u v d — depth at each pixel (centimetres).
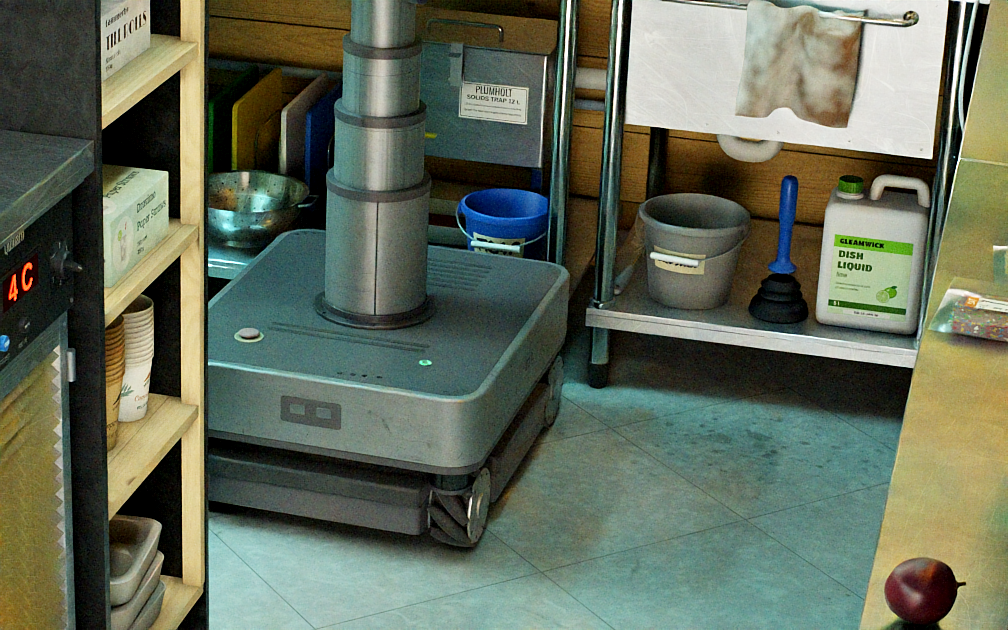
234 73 519.9
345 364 393.0
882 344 442.6
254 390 390.8
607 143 441.1
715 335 448.5
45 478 304.0
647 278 467.5
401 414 385.3
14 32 295.3
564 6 434.0
